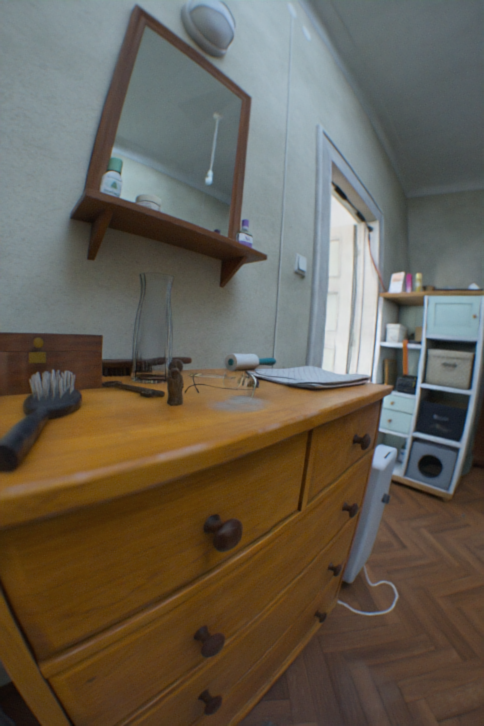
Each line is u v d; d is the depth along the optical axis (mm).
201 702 290
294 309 1132
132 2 392
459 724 368
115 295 580
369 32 1024
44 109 361
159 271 655
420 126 1728
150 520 202
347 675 555
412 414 1742
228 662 329
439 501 1556
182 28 508
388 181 2124
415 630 681
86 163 459
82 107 413
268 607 391
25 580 127
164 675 226
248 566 322
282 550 388
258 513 320
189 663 257
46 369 327
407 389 1796
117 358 607
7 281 403
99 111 441
